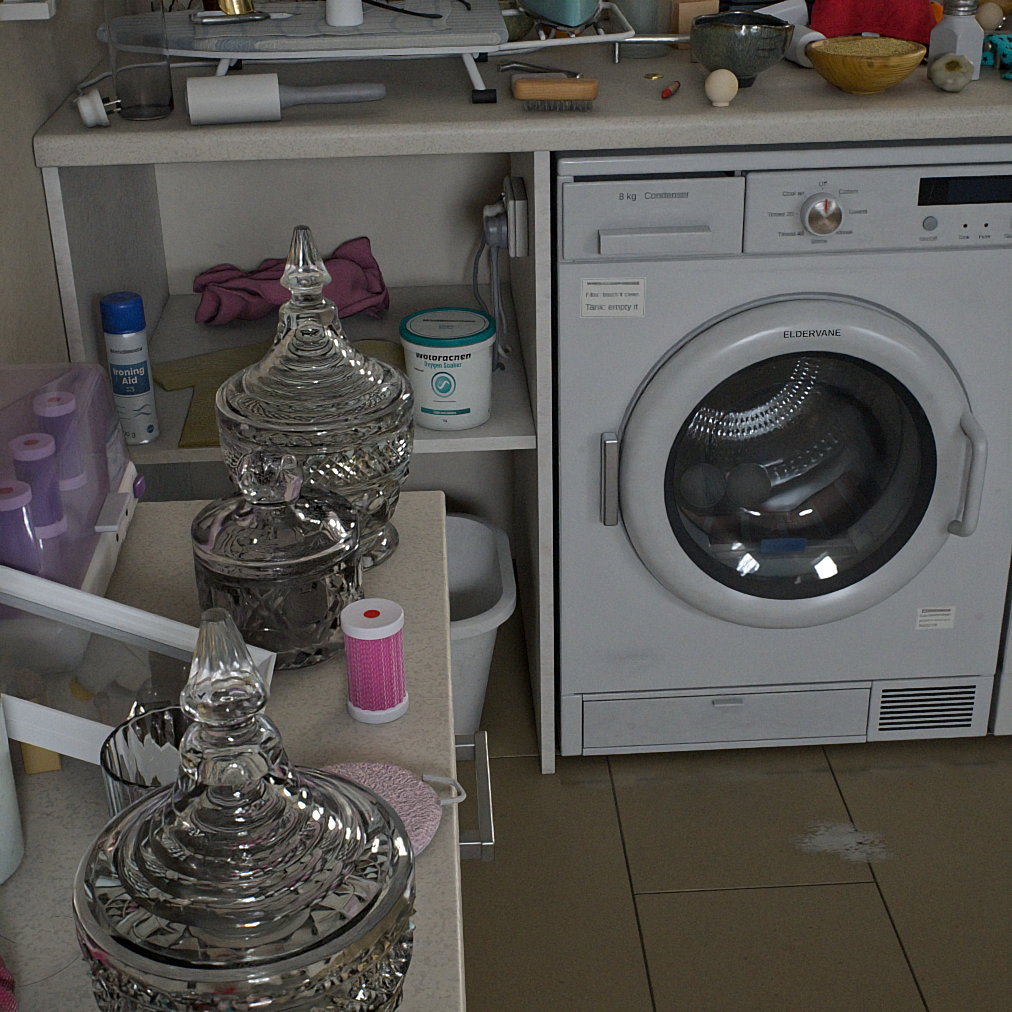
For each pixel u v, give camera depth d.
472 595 2.362
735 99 1.860
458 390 1.985
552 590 2.072
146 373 1.965
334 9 1.864
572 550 2.063
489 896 1.972
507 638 2.524
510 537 2.742
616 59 2.066
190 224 2.473
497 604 2.119
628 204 1.862
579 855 2.039
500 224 1.991
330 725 0.894
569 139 1.793
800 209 1.875
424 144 1.787
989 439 2.024
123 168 2.184
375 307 2.377
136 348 1.942
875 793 2.144
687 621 2.119
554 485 2.107
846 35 2.168
